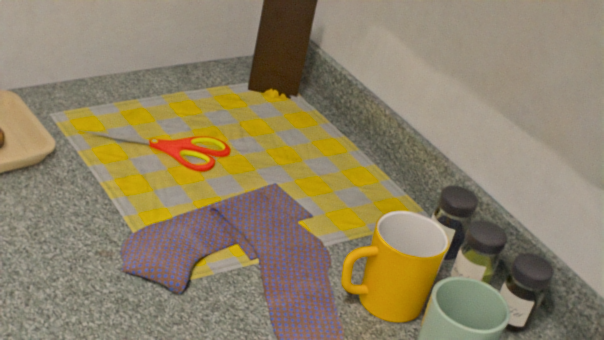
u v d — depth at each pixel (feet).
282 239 3.467
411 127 3.928
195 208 3.563
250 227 3.477
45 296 3.064
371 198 3.810
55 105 3.980
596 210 3.180
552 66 3.196
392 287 3.131
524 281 3.144
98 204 3.491
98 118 3.947
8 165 3.518
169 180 3.675
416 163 3.908
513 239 3.507
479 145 3.623
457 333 2.822
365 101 4.112
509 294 3.214
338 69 4.235
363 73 4.160
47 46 4.101
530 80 3.304
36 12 3.959
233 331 3.083
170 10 4.322
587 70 3.064
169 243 3.303
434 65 3.737
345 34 4.204
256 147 3.965
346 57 4.241
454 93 3.675
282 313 3.159
